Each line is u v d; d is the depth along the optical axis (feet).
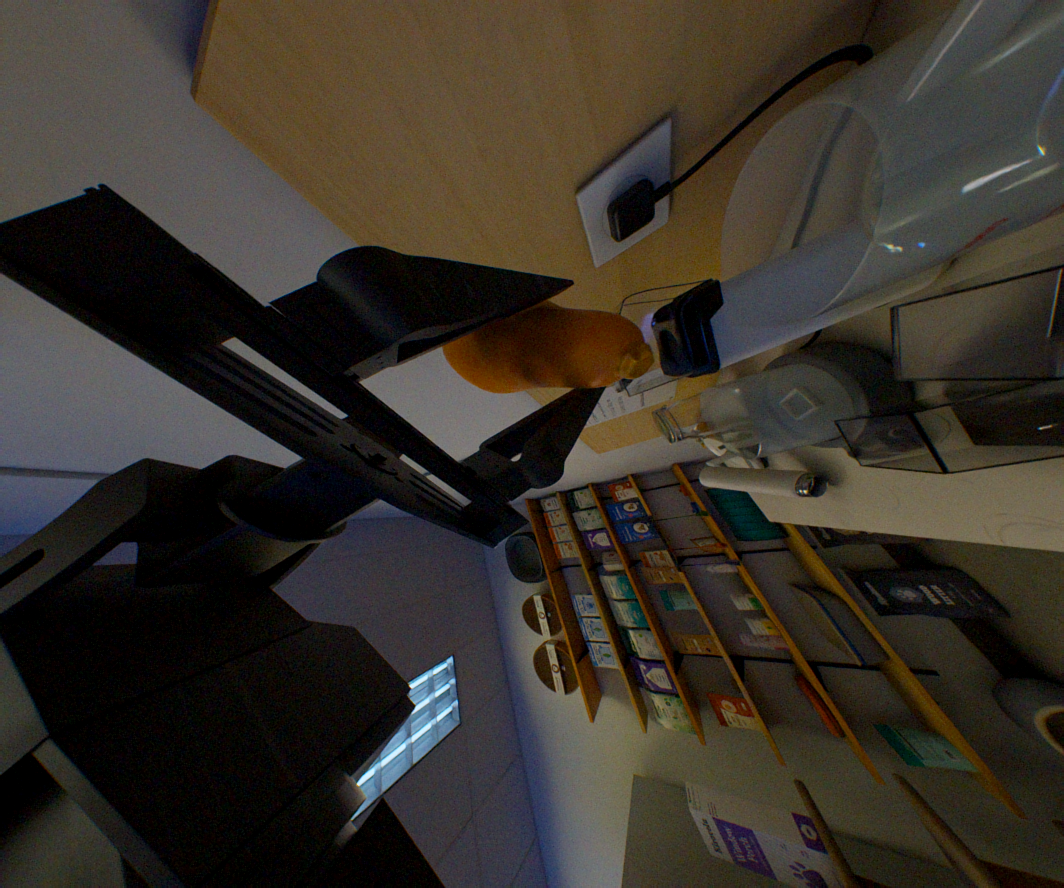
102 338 1.002
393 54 0.498
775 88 0.616
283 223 0.755
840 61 0.549
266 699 0.197
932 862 3.552
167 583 0.217
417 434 0.254
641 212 0.760
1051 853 3.185
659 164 0.704
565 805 5.921
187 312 0.177
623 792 5.451
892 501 1.113
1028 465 0.669
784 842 3.120
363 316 0.176
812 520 1.808
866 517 1.307
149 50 0.484
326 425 0.268
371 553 6.373
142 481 0.212
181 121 0.563
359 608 5.640
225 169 0.639
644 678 5.205
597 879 5.296
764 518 4.875
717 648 4.741
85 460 1.839
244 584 0.296
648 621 5.287
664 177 0.734
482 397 1.855
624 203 0.736
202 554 0.215
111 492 0.212
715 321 0.753
